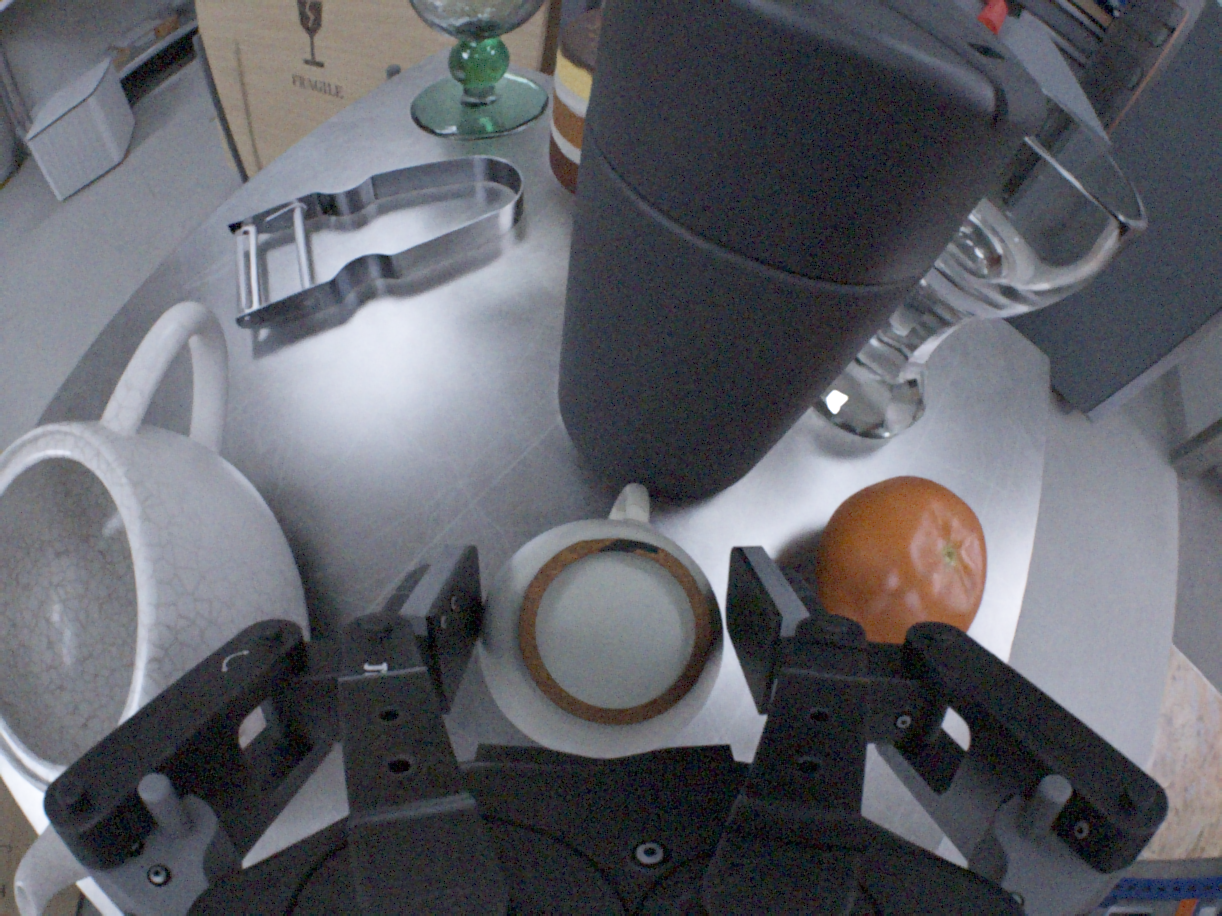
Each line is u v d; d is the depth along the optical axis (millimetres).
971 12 259
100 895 92
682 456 153
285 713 75
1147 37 453
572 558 114
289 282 212
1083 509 1064
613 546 116
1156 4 372
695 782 55
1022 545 211
